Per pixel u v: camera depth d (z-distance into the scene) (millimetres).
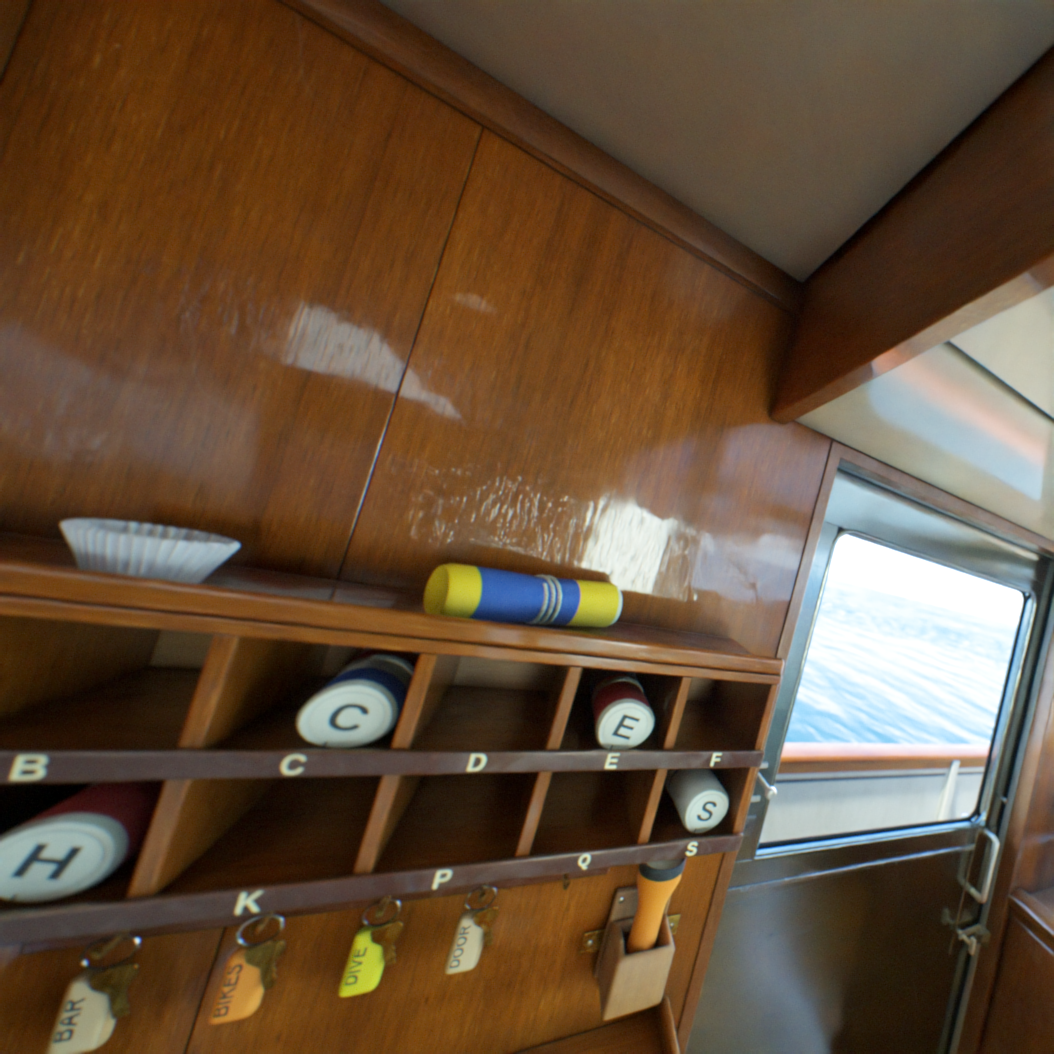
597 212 569
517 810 490
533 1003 610
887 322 472
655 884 609
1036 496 843
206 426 419
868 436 731
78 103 369
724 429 680
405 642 361
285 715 386
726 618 709
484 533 537
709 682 693
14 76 353
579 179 551
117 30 376
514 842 444
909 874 1089
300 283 442
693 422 655
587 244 566
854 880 995
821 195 543
